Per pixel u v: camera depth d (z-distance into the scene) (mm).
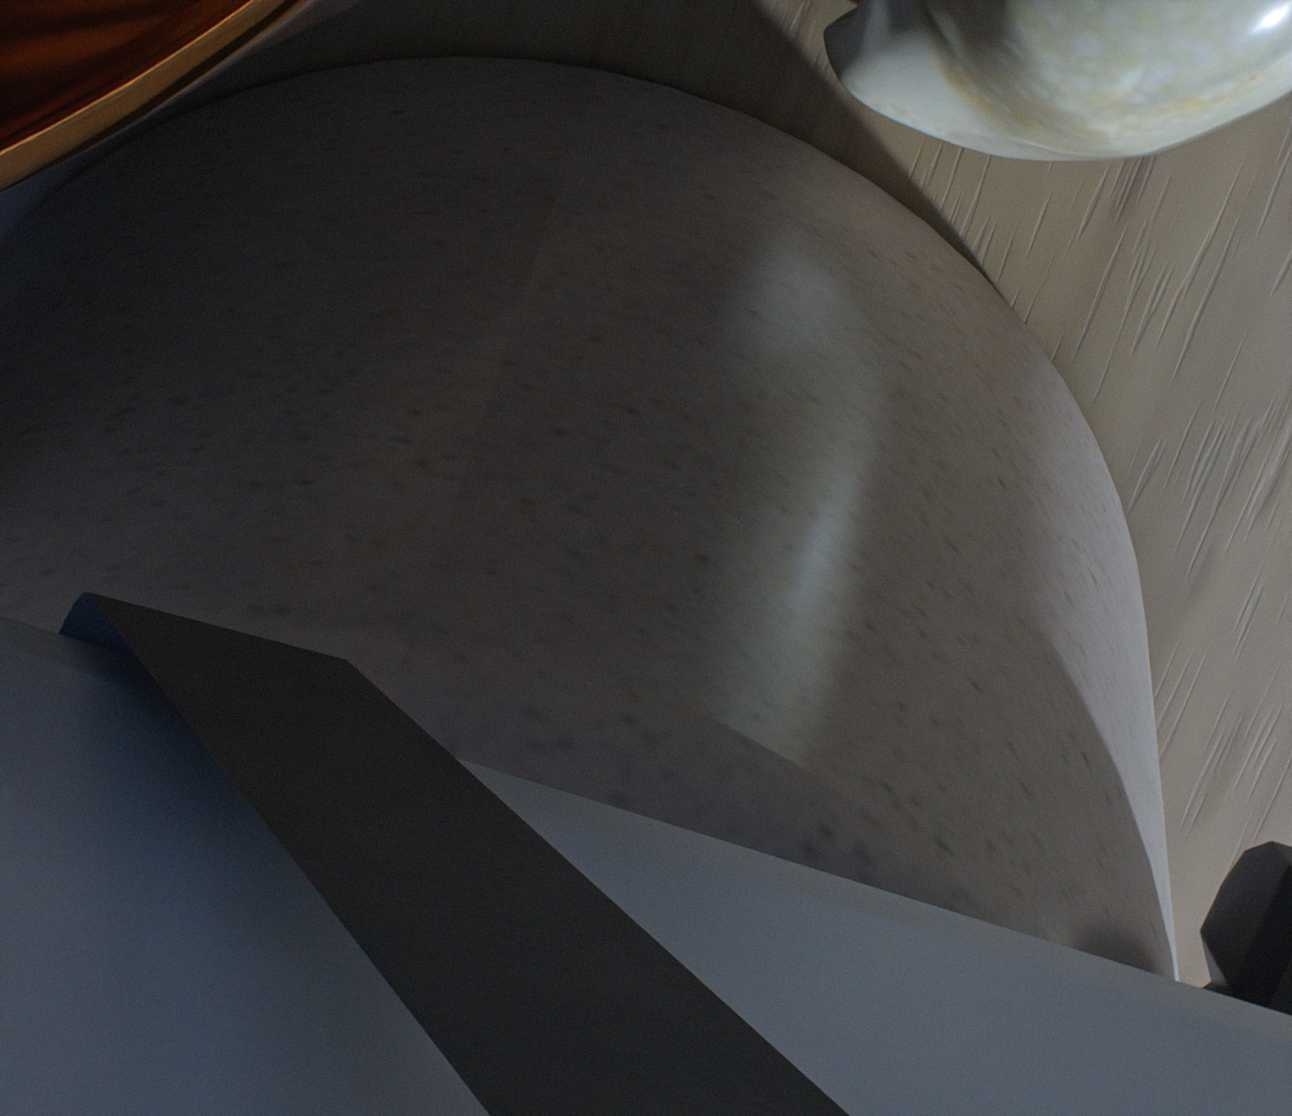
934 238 186
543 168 169
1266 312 189
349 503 133
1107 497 188
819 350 161
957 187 187
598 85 182
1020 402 178
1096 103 166
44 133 67
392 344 147
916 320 173
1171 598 198
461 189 165
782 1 183
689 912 89
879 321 169
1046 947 98
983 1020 89
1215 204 186
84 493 136
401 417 141
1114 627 173
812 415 154
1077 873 141
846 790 127
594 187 168
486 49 186
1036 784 142
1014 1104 85
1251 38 163
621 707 124
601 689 124
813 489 148
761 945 88
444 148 171
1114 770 157
